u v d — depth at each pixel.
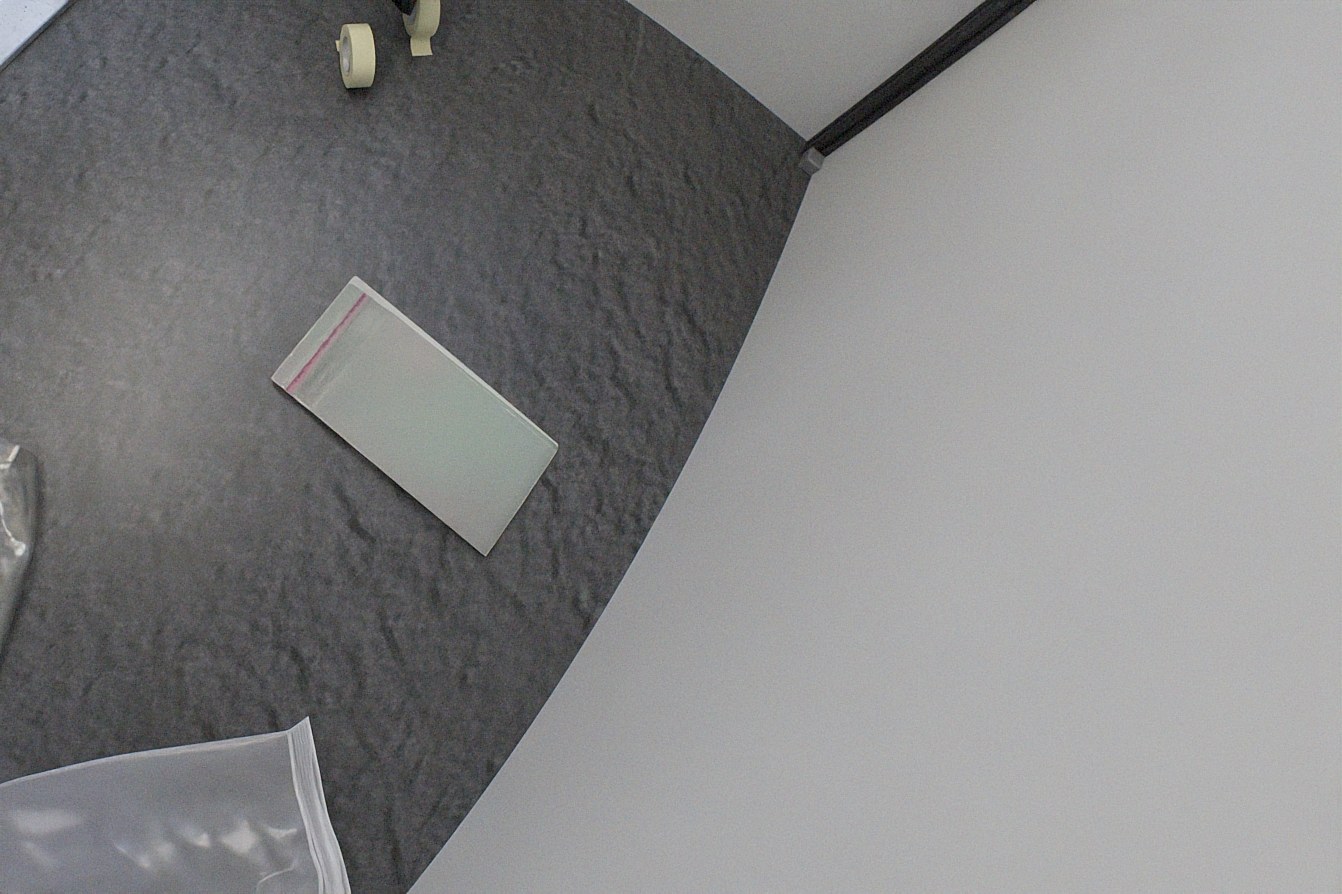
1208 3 0.192
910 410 0.325
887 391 0.354
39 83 0.621
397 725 0.495
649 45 0.666
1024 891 0.125
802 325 0.500
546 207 0.609
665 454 0.556
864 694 0.244
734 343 0.585
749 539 0.405
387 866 0.466
